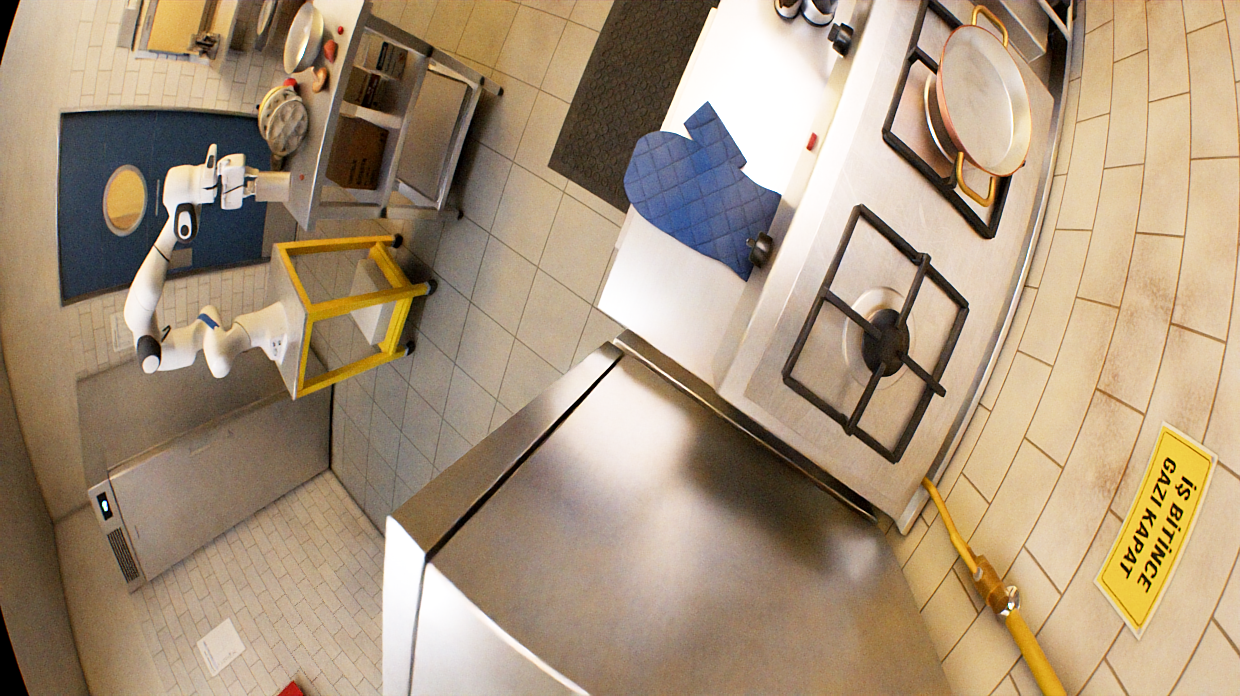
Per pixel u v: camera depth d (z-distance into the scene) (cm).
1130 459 15.6
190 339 68.9
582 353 170.8
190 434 107.8
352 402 220.7
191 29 105.7
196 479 111.9
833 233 46.1
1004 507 35.8
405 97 114.1
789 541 45.6
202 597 100.7
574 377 53.1
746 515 46.2
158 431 89.2
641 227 66.5
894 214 43.4
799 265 48.1
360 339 209.0
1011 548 31.4
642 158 62.0
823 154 45.0
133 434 72.6
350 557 204.3
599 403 50.9
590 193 159.3
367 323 163.0
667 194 61.6
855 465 49.5
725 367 53.5
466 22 160.9
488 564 23.7
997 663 25.0
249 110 137.3
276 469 180.8
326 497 223.7
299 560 173.8
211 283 148.1
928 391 44.2
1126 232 20.6
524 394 181.5
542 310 172.6
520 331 177.0
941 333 43.7
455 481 27.8
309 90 84.2
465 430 194.8
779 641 30.0
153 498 78.9
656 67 143.7
